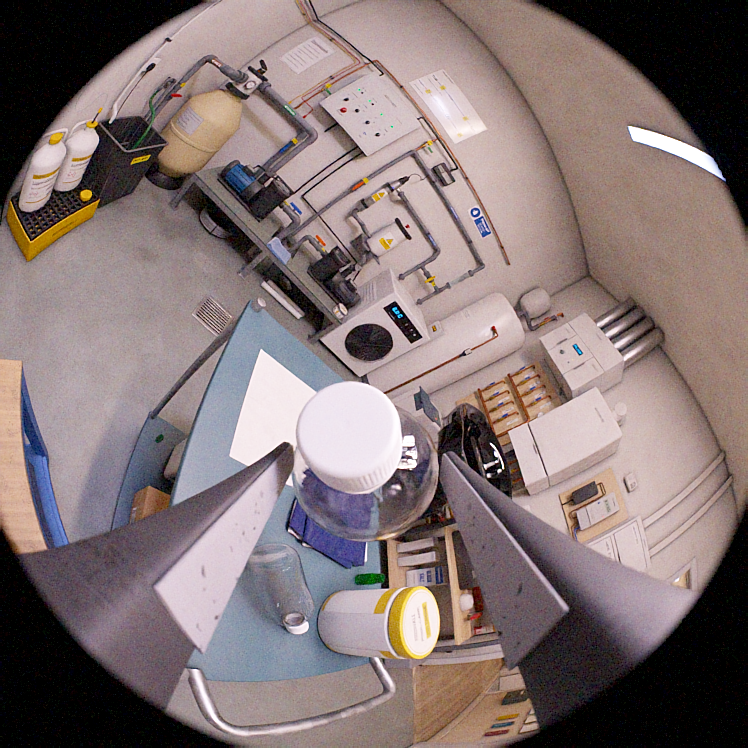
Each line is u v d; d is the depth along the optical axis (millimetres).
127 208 993
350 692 720
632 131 492
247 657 168
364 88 1198
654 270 1108
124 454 705
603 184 1163
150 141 852
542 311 2330
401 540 1923
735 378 444
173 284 1217
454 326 2295
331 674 763
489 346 2182
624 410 1310
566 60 448
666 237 807
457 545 1406
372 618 251
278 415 443
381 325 2161
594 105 623
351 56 1054
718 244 345
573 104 785
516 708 665
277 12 465
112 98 336
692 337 889
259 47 833
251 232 1566
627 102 358
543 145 1467
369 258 2281
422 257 2281
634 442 1261
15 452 108
